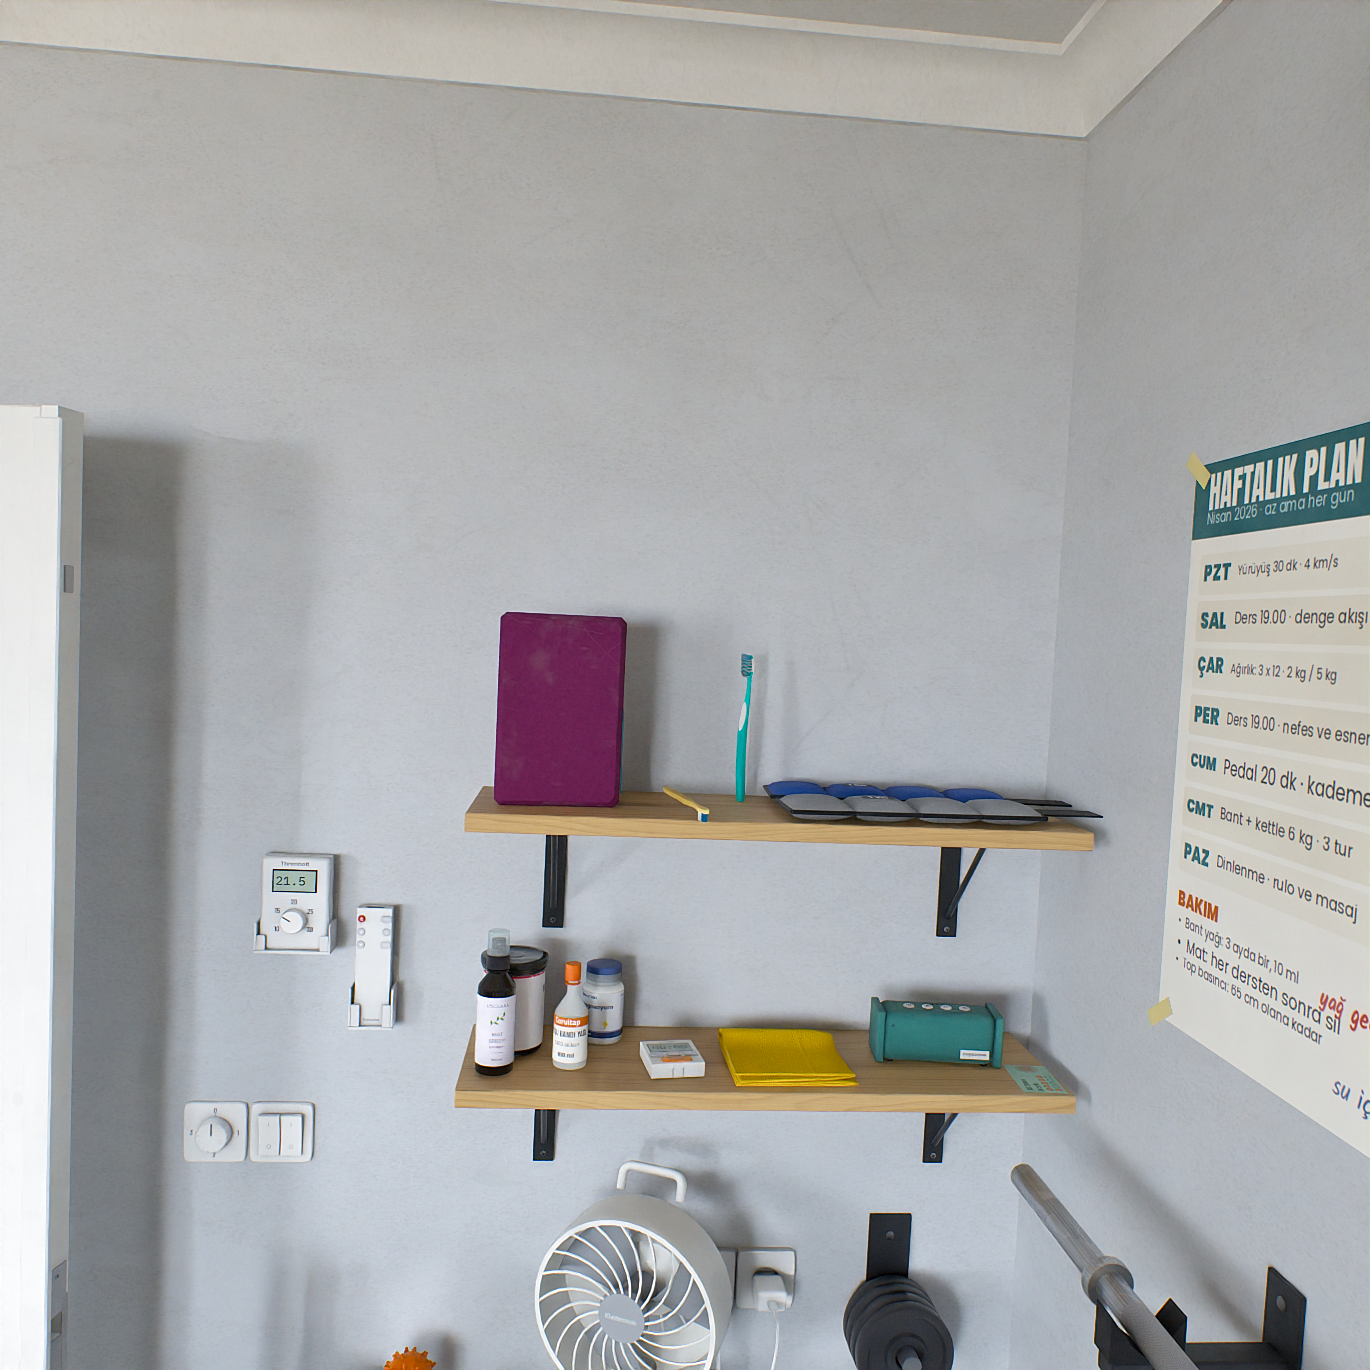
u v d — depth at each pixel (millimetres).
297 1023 1493
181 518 1442
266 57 1408
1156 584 1282
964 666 1543
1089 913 1414
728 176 1477
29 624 1233
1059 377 1531
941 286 1510
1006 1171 1591
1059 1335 1448
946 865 1552
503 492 1476
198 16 1384
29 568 1230
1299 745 1012
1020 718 1554
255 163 1425
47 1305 1259
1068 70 1455
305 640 1465
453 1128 1519
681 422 1490
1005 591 1542
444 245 1451
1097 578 1431
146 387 1430
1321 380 1005
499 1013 1331
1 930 1256
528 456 1476
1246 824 1087
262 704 1465
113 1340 1496
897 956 1559
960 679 1544
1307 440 1019
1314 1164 970
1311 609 1003
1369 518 933
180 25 1389
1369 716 923
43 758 1225
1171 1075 1206
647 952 1528
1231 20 1176
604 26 1401
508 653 1329
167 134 1414
